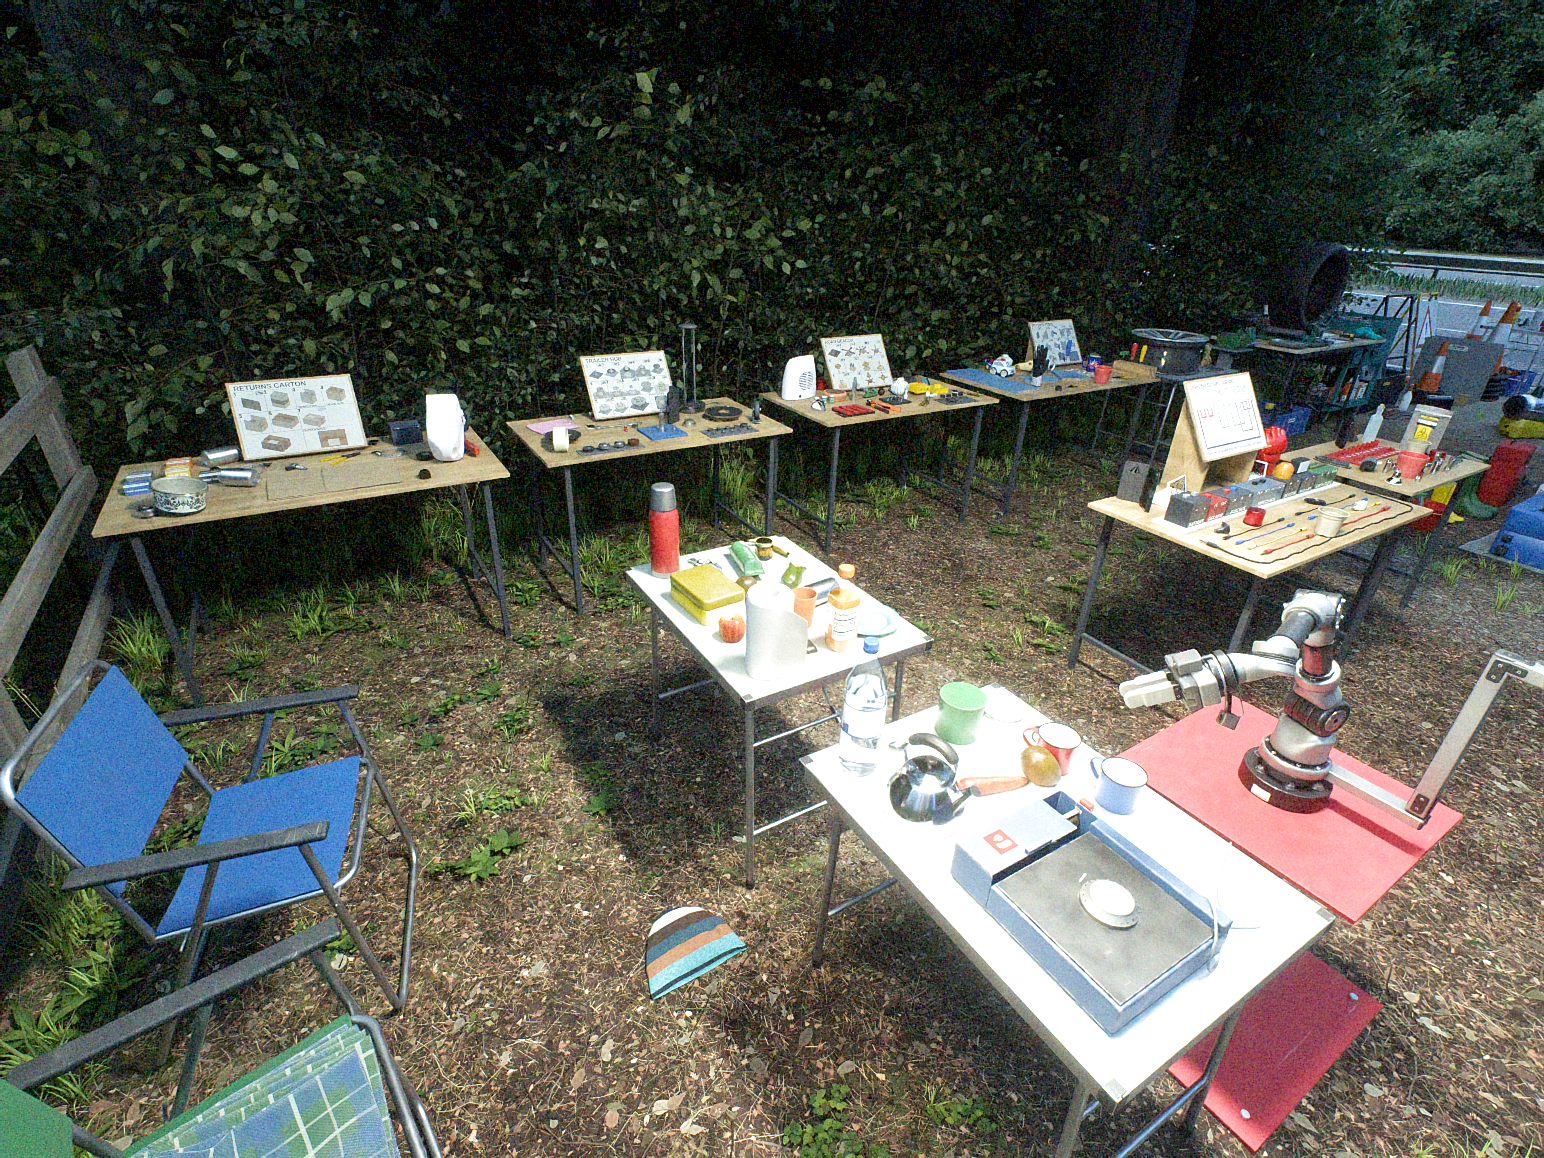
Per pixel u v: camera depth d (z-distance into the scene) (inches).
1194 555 169.87
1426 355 316.80
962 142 246.25
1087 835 53.52
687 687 105.92
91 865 56.44
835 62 269.38
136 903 80.82
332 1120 46.24
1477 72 1311.39
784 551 98.45
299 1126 46.06
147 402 125.63
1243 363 336.43
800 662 74.07
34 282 138.61
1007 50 290.35
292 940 50.82
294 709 110.55
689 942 77.94
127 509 100.07
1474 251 996.03
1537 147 936.67
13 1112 40.57
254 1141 45.27
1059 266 238.12
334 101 245.73
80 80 125.48
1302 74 331.32
